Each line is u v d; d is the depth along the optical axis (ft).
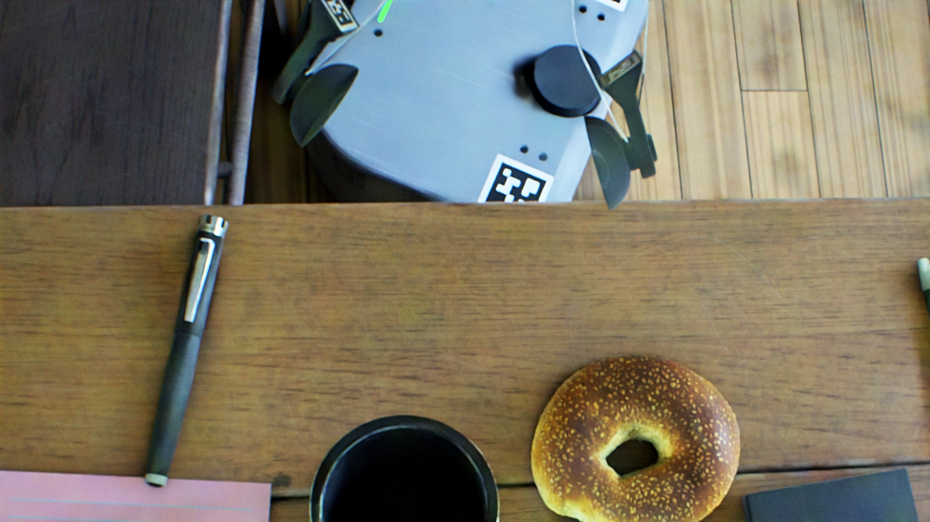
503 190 4.384
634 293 2.371
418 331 2.287
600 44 4.547
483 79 4.445
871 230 2.480
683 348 2.368
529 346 2.317
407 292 2.296
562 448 2.215
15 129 3.162
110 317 2.197
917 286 2.475
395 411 2.253
